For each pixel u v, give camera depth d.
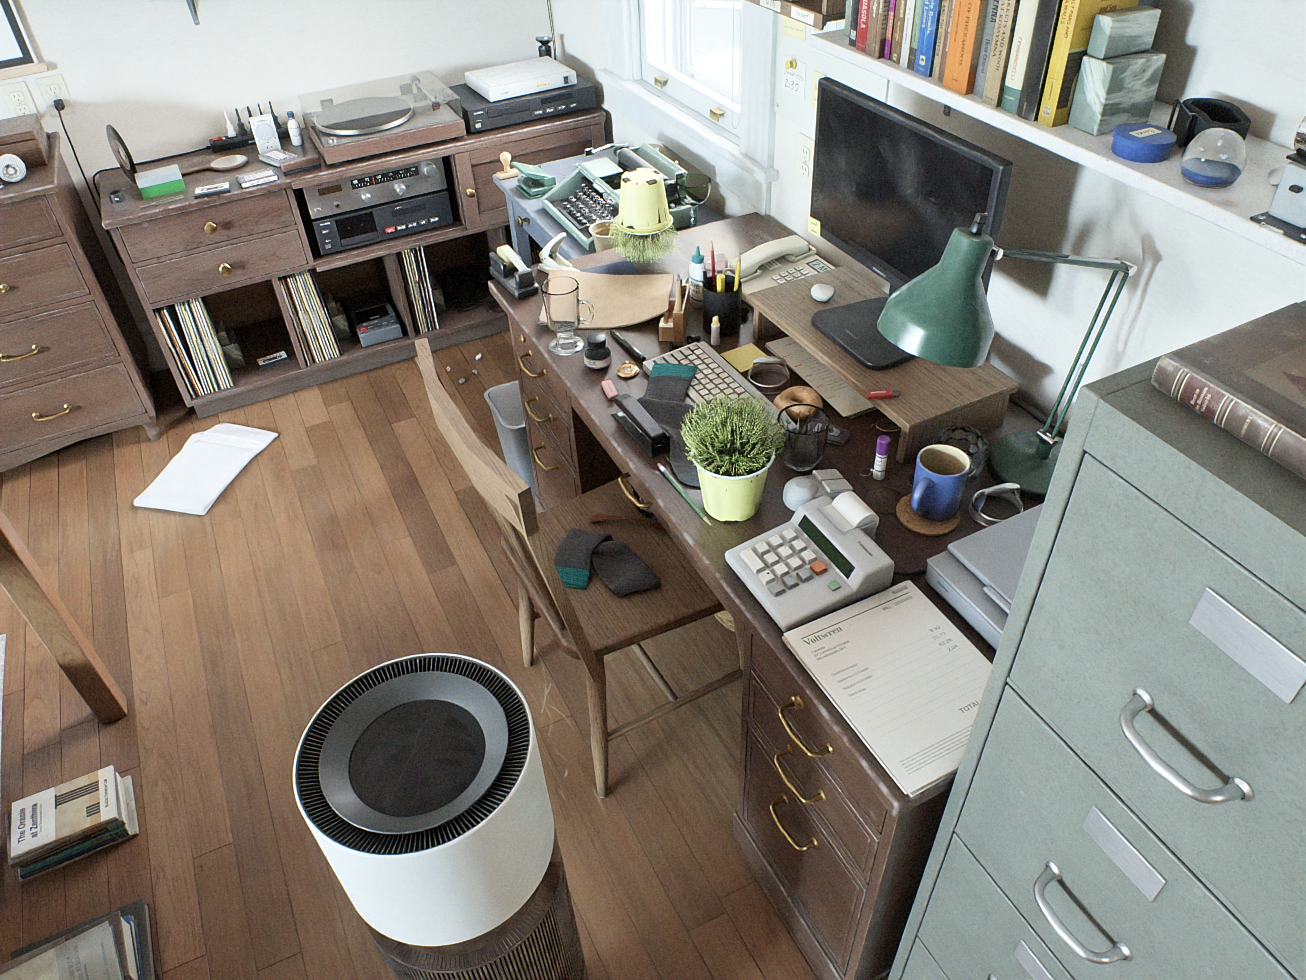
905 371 1.613
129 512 2.681
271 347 3.169
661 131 2.698
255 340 3.208
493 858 0.898
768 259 2.008
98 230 2.924
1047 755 0.928
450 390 3.095
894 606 1.312
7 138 2.401
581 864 1.828
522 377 2.238
